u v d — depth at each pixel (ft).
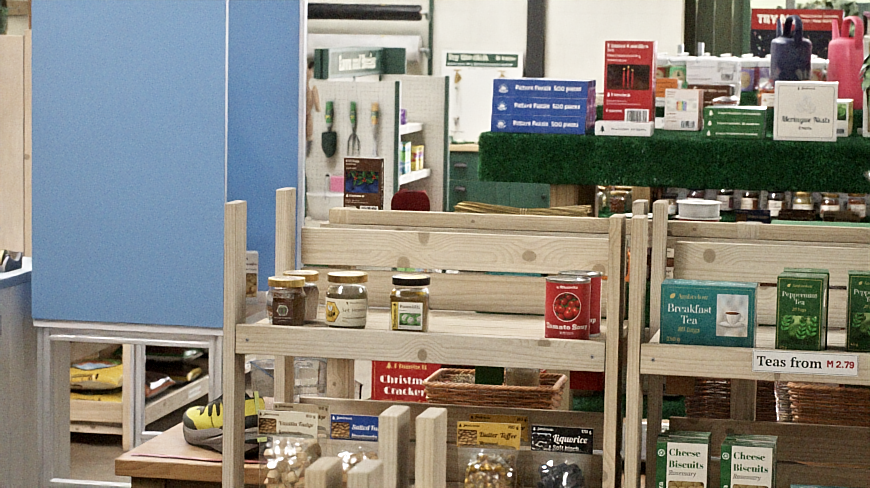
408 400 20.442
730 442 12.206
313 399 13.730
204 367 33.091
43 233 23.740
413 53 51.628
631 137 20.358
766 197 28.333
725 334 12.057
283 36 26.170
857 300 12.148
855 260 12.967
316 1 52.903
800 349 11.988
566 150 20.472
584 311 12.267
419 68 52.542
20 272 24.068
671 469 12.194
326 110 40.678
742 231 13.231
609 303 12.071
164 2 23.207
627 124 20.403
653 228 13.025
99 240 23.612
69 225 23.668
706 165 20.225
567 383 20.742
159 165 23.389
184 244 23.414
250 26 26.244
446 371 15.963
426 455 7.772
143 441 26.845
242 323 12.664
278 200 13.480
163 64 23.274
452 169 50.499
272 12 26.171
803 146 20.031
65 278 23.735
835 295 13.010
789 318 11.988
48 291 23.791
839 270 12.992
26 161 29.335
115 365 29.916
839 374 11.848
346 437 12.673
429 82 45.112
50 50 23.525
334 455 13.737
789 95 20.072
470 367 20.286
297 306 12.616
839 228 13.112
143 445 14.620
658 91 27.455
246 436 14.190
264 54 26.240
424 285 12.434
